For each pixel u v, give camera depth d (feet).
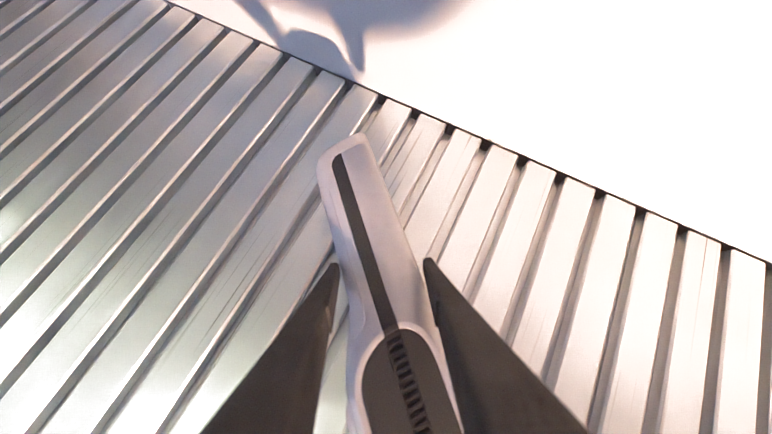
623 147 0.691
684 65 0.509
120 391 0.629
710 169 0.641
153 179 0.787
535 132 0.769
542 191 0.823
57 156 0.798
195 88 0.891
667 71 0.527
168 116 0.854
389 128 0.871
